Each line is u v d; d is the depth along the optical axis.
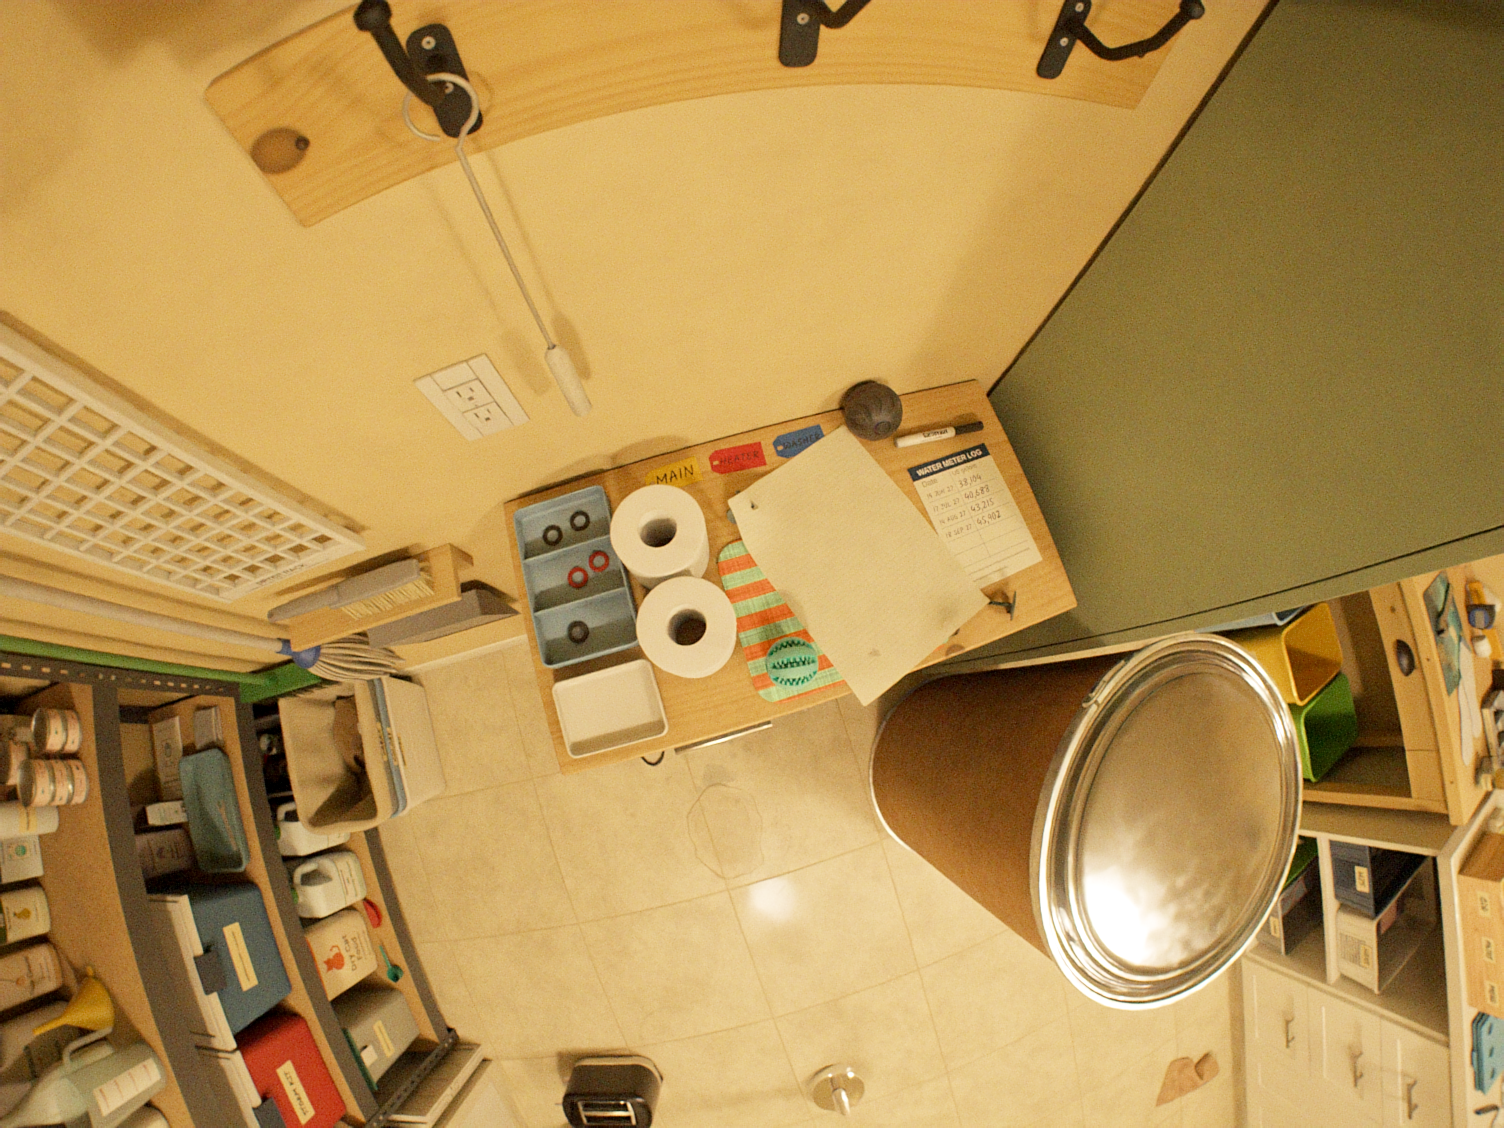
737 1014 1.229
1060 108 0.271
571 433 0.559
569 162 0.258
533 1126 1.089
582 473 0.656
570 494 0.625
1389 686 0.943
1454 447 0.161
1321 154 0.179
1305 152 0.189
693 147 0.274
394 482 0.519
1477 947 0.373
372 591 0.633
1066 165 0.331
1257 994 0.997
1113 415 0.519
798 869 1.348
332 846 1.231
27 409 0.183
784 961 1.275
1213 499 0.409
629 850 1.357
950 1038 1.191
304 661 0.789
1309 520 0.301
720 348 0.496
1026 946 1.265
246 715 0.962
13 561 0.280
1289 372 0.284
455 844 1.344
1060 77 0.227
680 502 0.545
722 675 0.603
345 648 0.870
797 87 0.244
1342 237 0.194
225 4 0.092
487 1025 1.191
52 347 0.166
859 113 0.270
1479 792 0.499
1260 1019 0.958
